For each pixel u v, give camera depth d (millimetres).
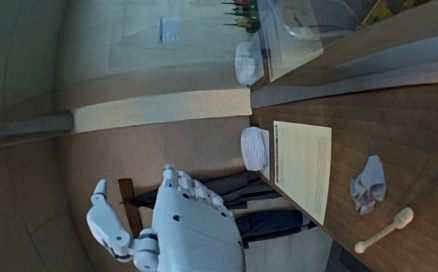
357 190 225
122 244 92
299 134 440
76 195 1114
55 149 1045
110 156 1146
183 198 146
